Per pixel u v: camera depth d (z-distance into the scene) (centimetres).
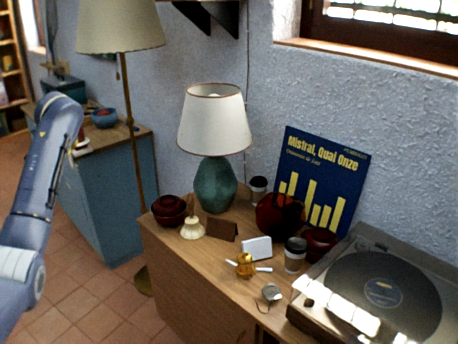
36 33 333.2
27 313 160.7
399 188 88.2
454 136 72.3
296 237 90.6
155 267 120.2
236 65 116.8
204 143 96.9
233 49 114.9
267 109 114.0
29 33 327.6
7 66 337.2
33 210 53.4
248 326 84.8
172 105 156.0
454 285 84.2
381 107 83.9
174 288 114.0
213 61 124.6
